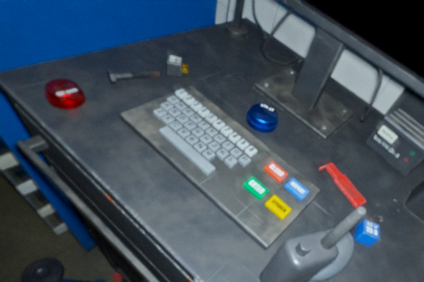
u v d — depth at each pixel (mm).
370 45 413
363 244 435
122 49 535
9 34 550
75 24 628
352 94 694
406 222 490
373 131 554
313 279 365
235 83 577
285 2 456
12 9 529
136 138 423
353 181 511
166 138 417
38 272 938
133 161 399
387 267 423
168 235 352
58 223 1323
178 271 383
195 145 418
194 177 395
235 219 378
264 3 819
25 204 1329
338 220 447
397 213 497
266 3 815
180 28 856
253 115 497
